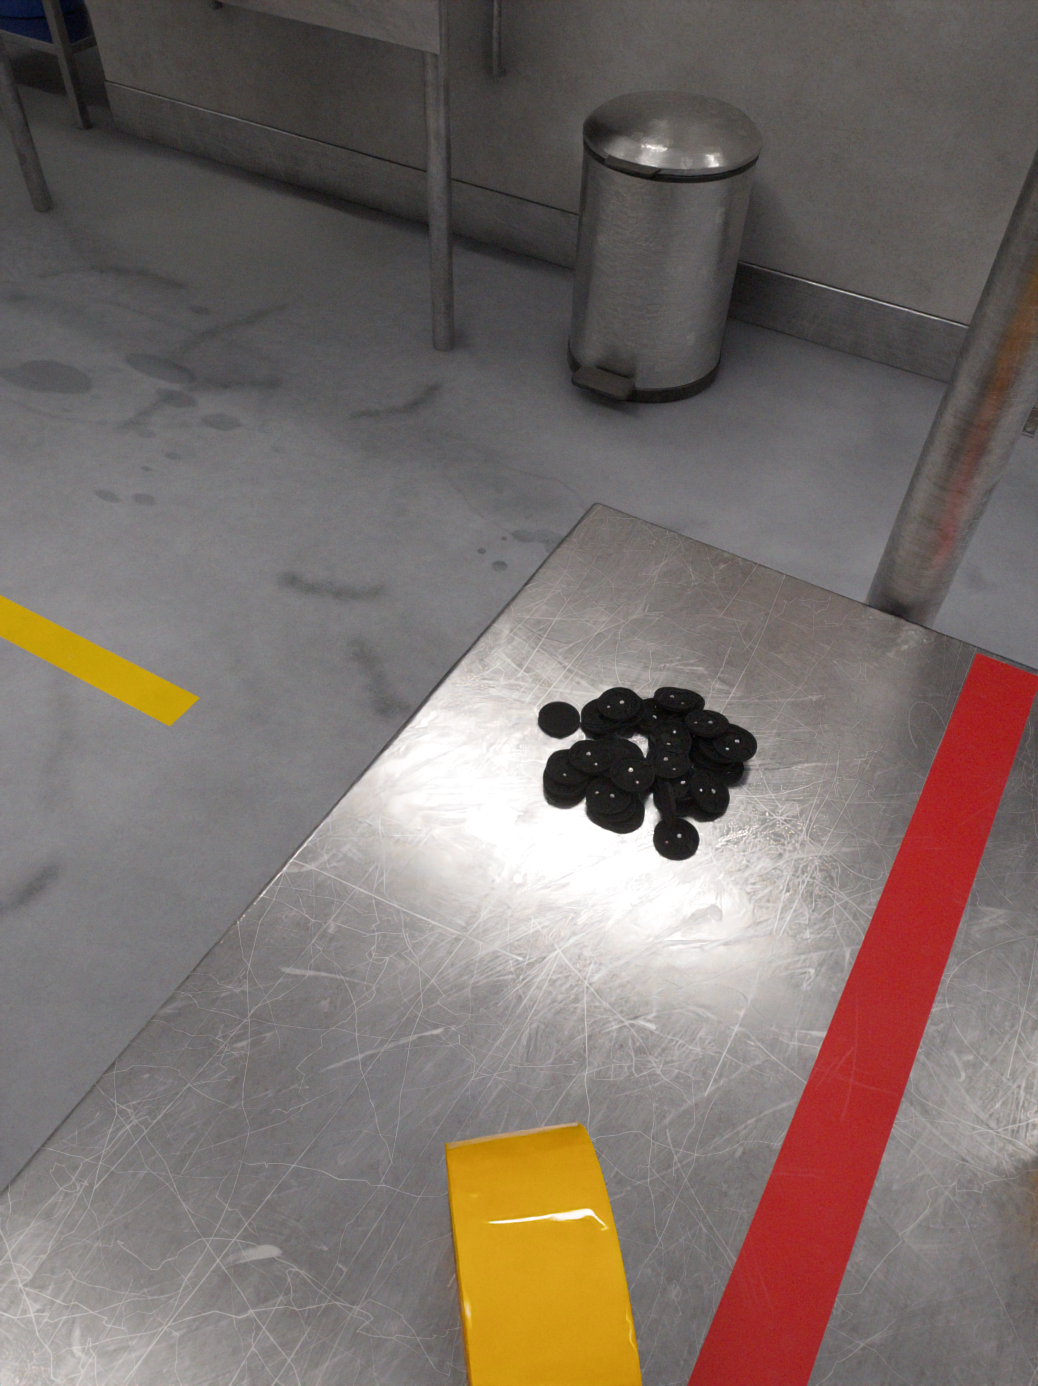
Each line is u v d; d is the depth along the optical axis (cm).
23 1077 91.4
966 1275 42.8
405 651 126.8
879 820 57.7
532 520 143.9
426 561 137.7
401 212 202.8
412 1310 41.3
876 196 157.6
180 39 203.3
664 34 158.0
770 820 57.4
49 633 126.9
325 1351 40.3
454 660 126.0
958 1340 41.2
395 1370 40.0
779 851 56.1
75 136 224.5
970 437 59.2
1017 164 145.6
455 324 177.7
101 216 200.2
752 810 57.8
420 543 140.0
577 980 50.8
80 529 139.8
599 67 166.1
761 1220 43.9
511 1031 49.0
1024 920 53.8
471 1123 46.2
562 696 63.0
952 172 150.3
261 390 162.8
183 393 161.6
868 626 67.8
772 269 173.3
